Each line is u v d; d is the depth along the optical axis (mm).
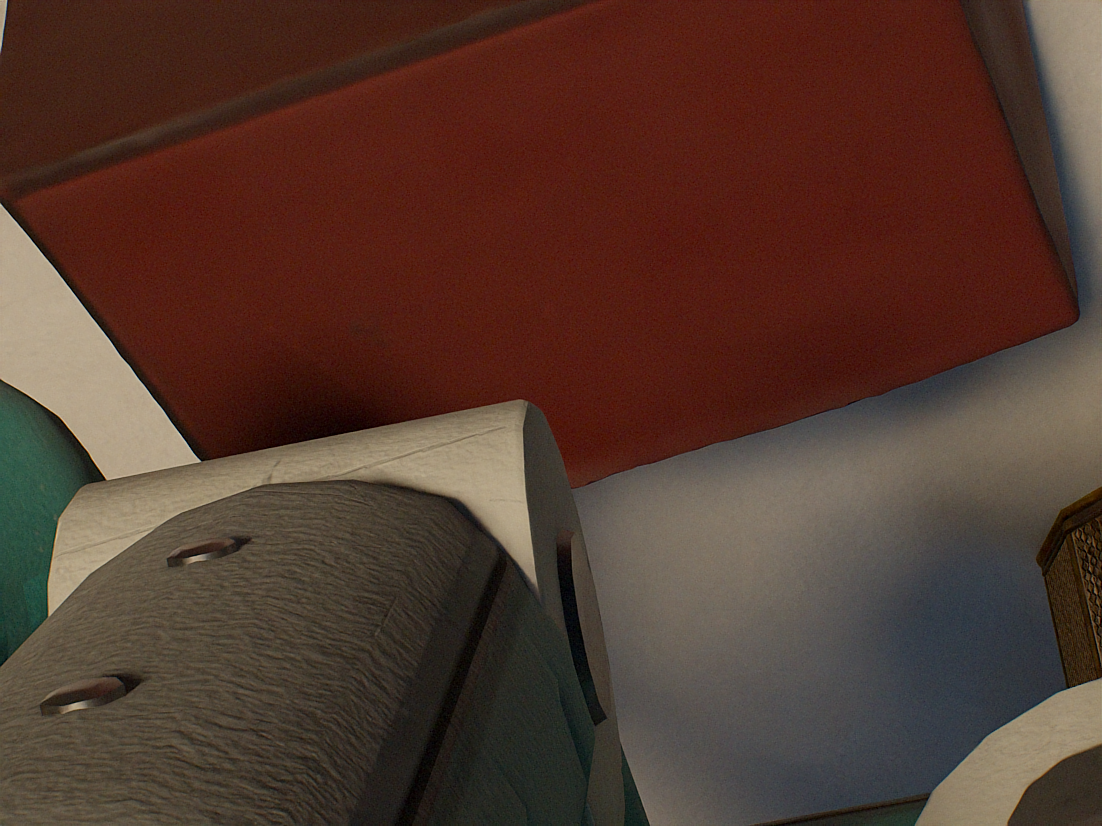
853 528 320
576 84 209
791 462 312
